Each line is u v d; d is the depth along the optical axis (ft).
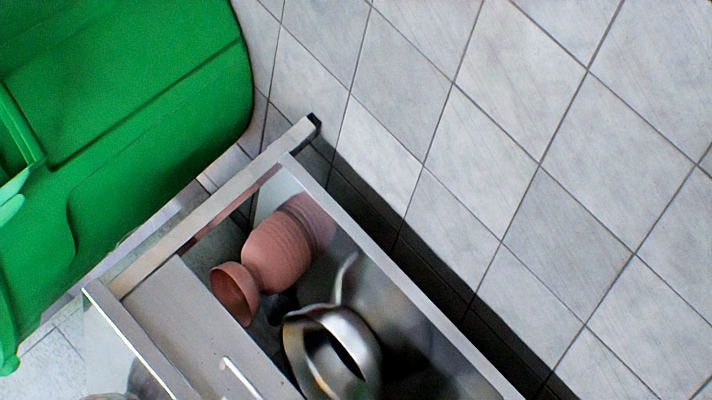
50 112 5.446
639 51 4.306
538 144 5.014
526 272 5.560
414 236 6.166
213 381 5.103
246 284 5.954
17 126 4.994
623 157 4.654
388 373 6.309
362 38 5.611
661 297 4.917
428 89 5.408
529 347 5.877
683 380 5.090
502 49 4.875
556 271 5.374
